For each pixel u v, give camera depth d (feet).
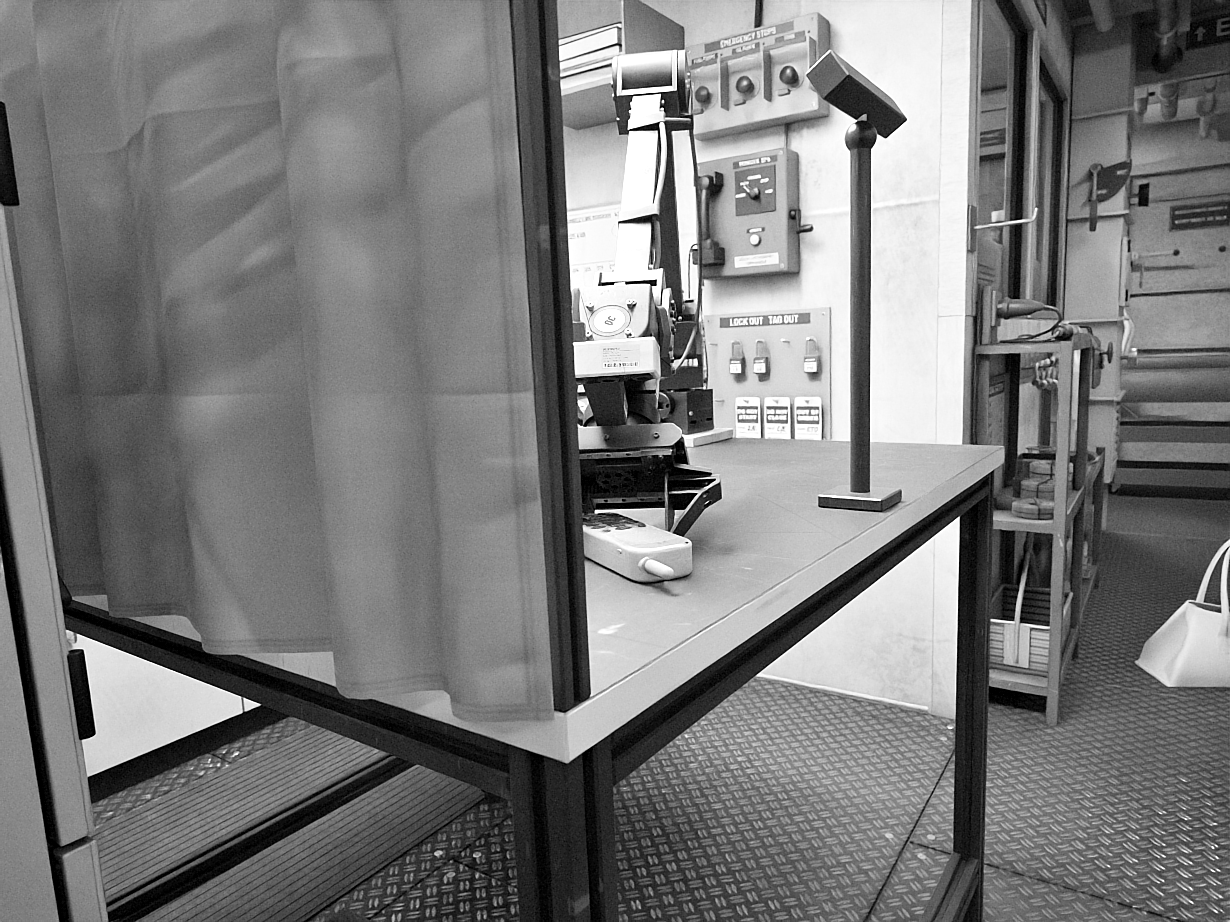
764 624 1.679
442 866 5.105
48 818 1.297
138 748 6.130
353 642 1.218
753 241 6.785
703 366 4.208
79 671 1.302
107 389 1.614
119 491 1.642
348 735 1.527
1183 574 10.417
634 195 2.685
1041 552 8.689
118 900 3.821
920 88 6.207
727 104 6.776
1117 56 10.789
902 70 6.259
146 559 1.664
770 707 7.130
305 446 1.376
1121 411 18.972
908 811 5.486
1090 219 11.003
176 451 1.507
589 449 2.000
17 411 1.222
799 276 6.943
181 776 6.360
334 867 5.119
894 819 5.402
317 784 6.121
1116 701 6.968
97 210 1.566
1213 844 5.005
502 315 1.050
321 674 1.491
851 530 2.171
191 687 6.445
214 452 1.392
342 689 1.243
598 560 1.924
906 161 6.338
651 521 2.387
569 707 1.160
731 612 1.562
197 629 1.567
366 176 1.134
